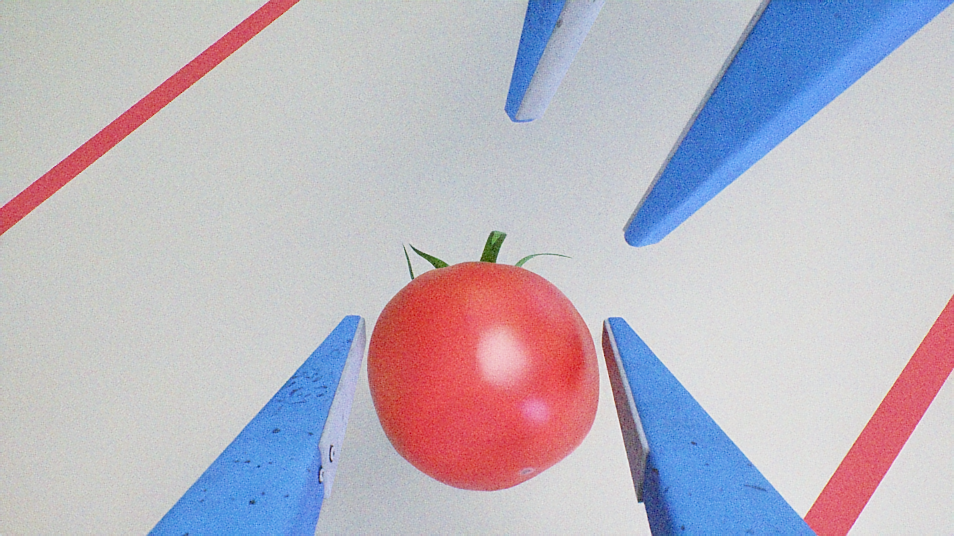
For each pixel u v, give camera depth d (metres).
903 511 0.326
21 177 0.454
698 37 0.466
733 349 0.367
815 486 0.333
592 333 0.377
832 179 0.409
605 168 0.424
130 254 0.421
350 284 0.401
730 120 0.146
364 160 0.440
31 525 0.352
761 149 0.149
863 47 0.127
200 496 0.142
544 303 0.197
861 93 0.435
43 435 0.373
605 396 0.361
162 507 0.351
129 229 0.429
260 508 0.139
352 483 0.350
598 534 0.331
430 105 0.456
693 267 0.390
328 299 0.397
